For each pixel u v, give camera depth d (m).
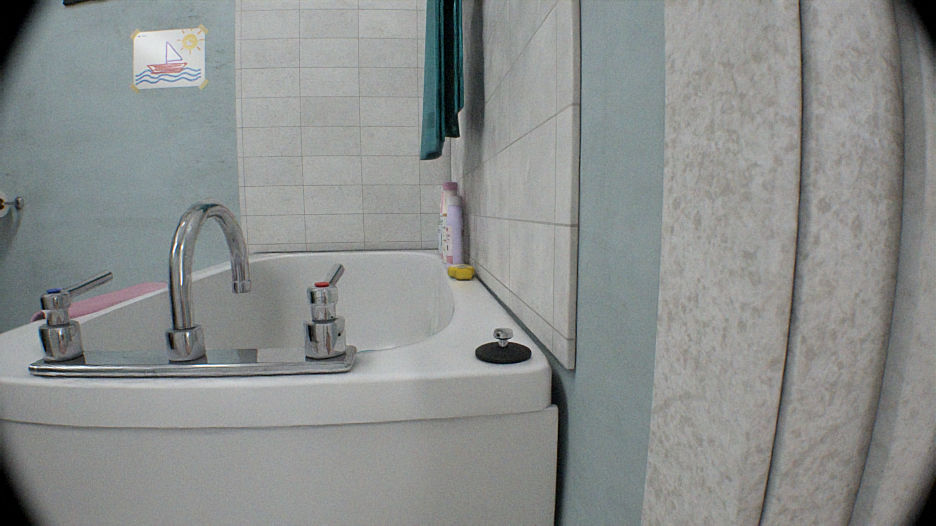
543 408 0.408
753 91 0.155
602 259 0.331
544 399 0.408
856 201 0.149
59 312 0.367
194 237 0.397
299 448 0.383
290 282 1.428
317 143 1.495
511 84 0.577
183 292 0.380
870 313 0.157
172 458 0.370
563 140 0.383
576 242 0.377
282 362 0.386
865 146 0.147
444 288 0.973
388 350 0.457
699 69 0.186
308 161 1.499
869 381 0.161
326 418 0.379
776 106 0.146
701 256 0.192
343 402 0.379
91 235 1.438
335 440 0.387
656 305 0.257
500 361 0.412
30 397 0.341
